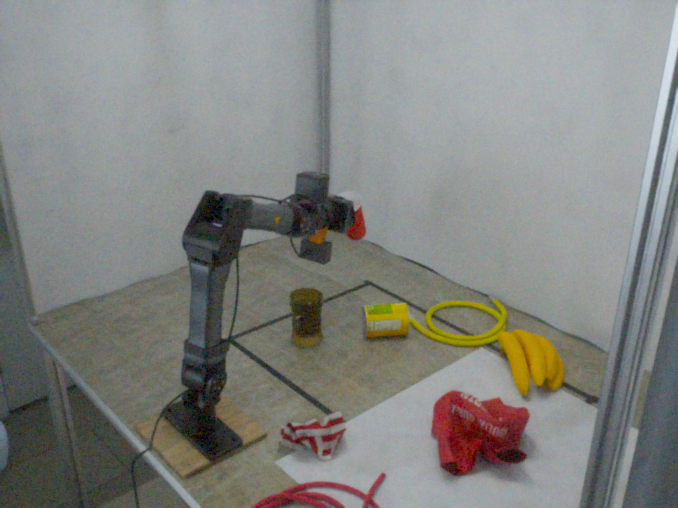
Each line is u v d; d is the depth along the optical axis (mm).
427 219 2027
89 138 1762
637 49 1438
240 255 2142
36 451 2691
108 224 1870
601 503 571
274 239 2245
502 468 1336
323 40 2100
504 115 1725
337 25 2067
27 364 2873
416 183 2015
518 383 1513
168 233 1998
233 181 2099
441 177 1939
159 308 1860
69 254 1837
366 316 1698
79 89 1707
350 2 2008
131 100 1804
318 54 2146
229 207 1331
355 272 2046
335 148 2228
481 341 1702
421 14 1828
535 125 1664
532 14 1596
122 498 2166
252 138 2086
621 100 1493
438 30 1806
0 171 1626
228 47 1942
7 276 2702
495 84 1716
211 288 1303
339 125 2186
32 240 1760
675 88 442
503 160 1767
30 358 2873
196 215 1310
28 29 1597
